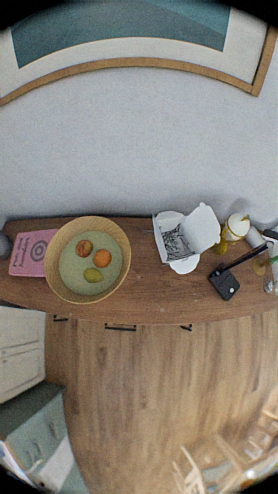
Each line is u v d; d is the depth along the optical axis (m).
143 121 0.247
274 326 1.068
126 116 0.235
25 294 0.439
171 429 0.673
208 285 0.478
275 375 0.807
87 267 0.442
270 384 0.767
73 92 0.162
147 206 0.543
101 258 0.434
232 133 0.237
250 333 1.067
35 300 0.435
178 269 0.421
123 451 0.504
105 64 0.109
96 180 0.421
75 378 0.897
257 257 0.524
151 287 0.473
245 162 0.305
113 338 1.076
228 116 0.199
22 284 0.453
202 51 0.070
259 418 0.548
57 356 0.967
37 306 0.427
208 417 0.709
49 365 0.917
